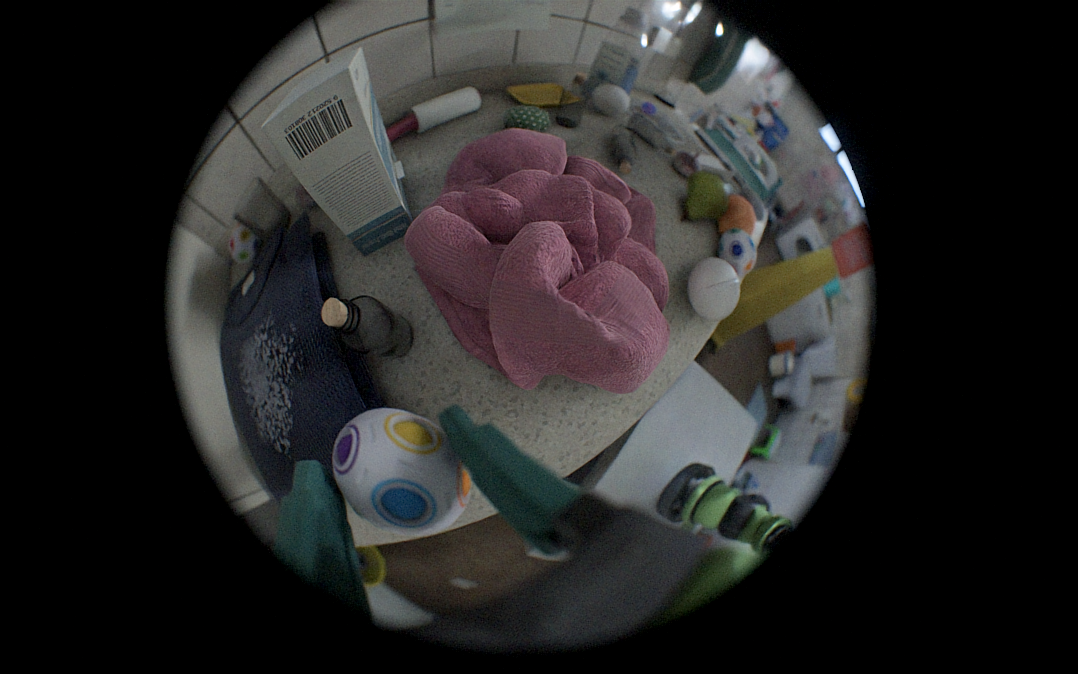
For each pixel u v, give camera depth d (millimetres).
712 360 1161
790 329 1002
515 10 143
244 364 110
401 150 255
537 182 194
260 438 92
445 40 170
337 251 209
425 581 560
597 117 319
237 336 119
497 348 170
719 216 242
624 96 267
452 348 198
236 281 172
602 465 376
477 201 179
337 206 133
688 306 234
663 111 397
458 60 224
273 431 102
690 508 237
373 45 114
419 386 186
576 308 130
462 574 640
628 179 276
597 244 198
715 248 268
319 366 131
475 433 69
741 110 701
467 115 285
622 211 184
